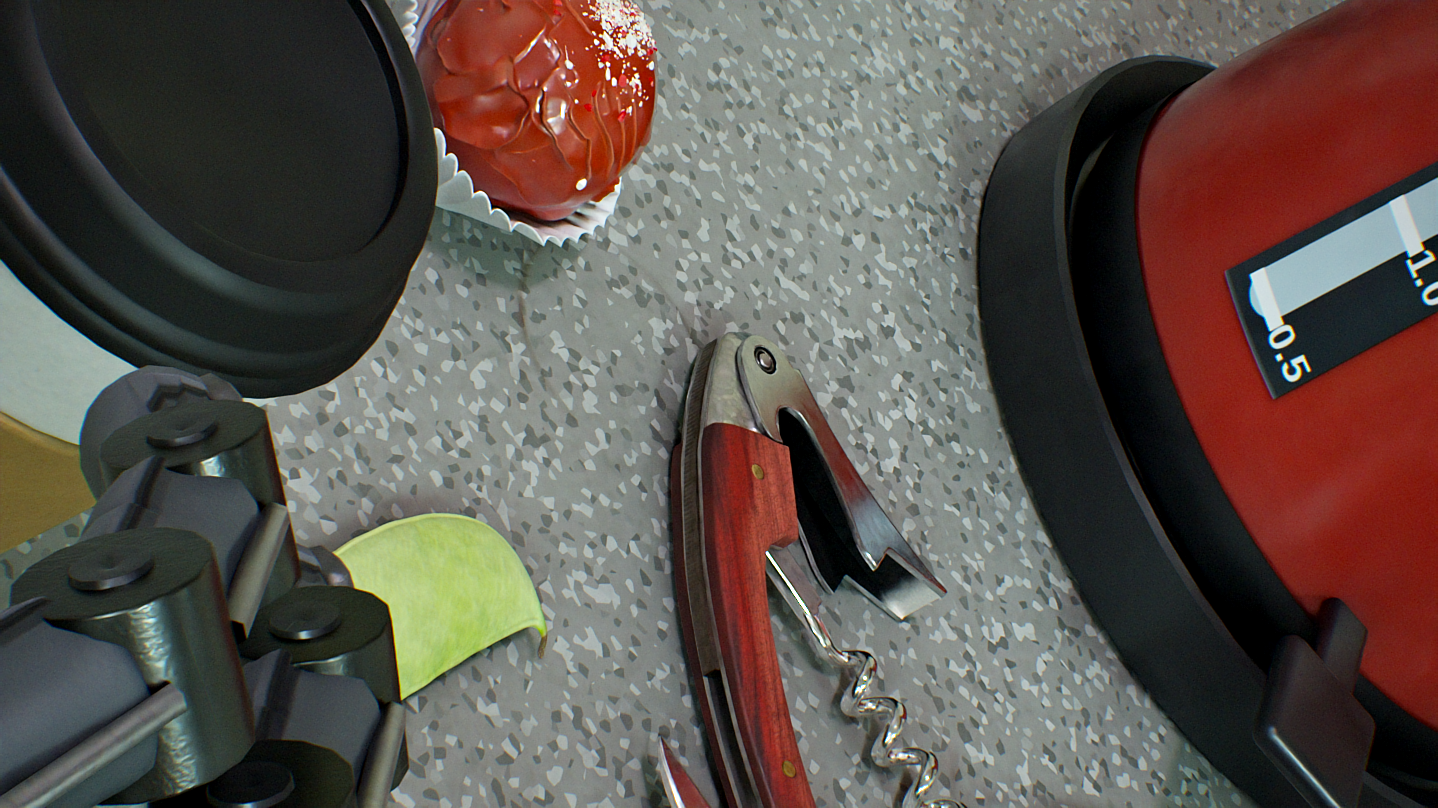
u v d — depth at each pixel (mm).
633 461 540
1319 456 599
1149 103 696
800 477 569
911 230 637
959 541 599
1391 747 630
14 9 325
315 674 224
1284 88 626
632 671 515
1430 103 595
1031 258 633
